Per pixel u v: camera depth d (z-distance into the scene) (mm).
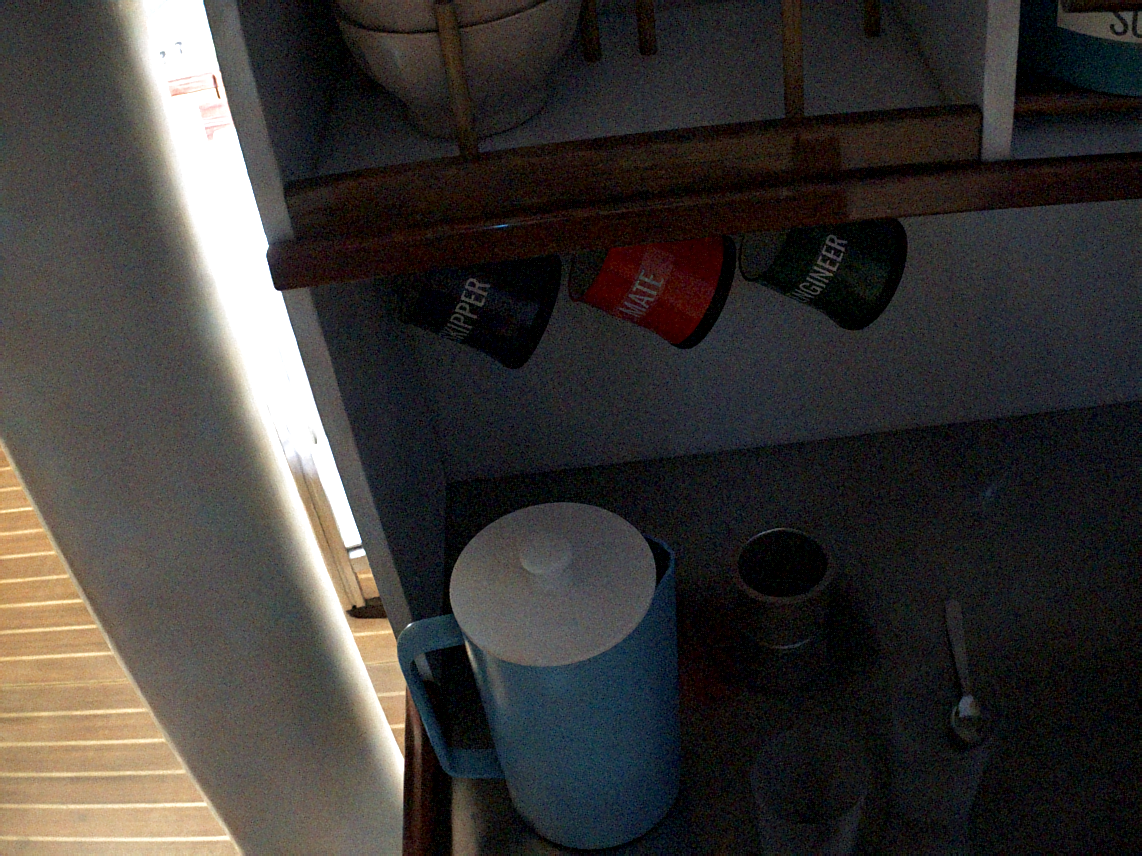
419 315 928
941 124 683
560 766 808
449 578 1074
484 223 692
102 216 604
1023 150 716
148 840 1892
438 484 1106
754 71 798
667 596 789
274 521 800
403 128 780
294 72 718
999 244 1035
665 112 768
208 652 798
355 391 816
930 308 1073
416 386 1050
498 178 682
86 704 2094
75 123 569
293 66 716
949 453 1136
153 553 733
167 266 654
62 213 586
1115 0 582
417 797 882
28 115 547
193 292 682
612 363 1082
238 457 750
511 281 933
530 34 701
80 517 707
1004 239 1032
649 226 702
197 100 1983
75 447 670
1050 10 698
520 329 939
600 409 1114
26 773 1985
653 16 808
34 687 2123
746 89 782
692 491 1126
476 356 1064
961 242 1031
